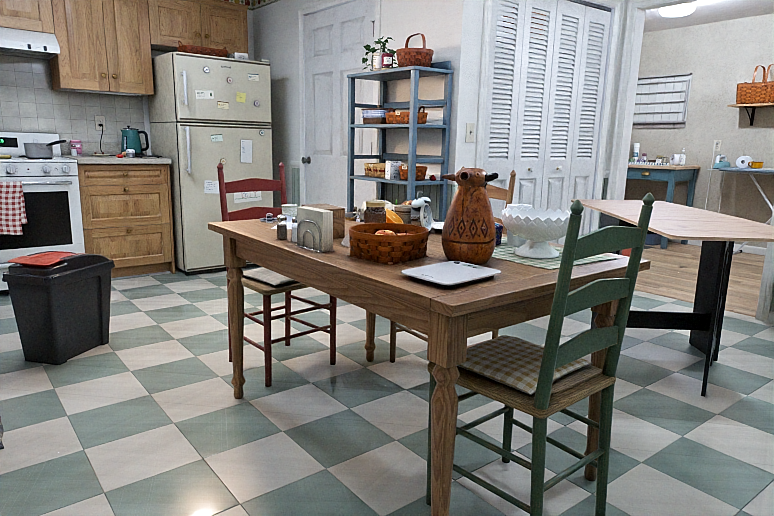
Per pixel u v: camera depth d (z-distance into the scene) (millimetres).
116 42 4252
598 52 4104
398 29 3635
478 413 2306
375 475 1868
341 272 1532
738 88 5645
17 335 3096
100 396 2395
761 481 1907
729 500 1798
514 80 3579
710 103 6094
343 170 4296
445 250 1622
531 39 3634
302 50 4560
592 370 1635
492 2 3344
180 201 4345
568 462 1974
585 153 4220
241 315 2315
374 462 1942
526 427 1870
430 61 3255
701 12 5555
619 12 4105
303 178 4762
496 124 3564
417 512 1690
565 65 3888
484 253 1585
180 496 1746
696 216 2806
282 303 3770
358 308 3694
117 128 4635
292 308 3663
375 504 1721
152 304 3692
